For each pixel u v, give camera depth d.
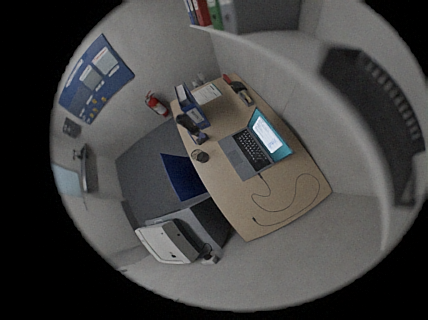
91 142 0.825
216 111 0.882
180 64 1.054
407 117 0.080
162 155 0.727
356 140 0.122
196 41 0.874
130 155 1.576
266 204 0.637
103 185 0.939
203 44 0.954
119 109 0.965
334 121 0.408
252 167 0.710
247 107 0.878
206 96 0.944
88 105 0.492
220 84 0.986
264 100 0.912
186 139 0.817
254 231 0.572
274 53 0.173
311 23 0.183
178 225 0.575
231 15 0.155
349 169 0.424
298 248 0.304
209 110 0.890
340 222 0.309
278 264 0.241
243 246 0.519
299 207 0.610
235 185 0.691
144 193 1.332
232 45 0.714
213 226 0.732
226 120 0.849
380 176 0.087
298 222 0.548
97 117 0.729
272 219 0.596
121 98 0.879
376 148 0.101
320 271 0.096
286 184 0.673
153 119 1.548
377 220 0.136
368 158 0.107
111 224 0.538
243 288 0.112
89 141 0.776
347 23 0.087
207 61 1.214
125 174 1.448
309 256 0.213
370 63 0.131
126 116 1.135
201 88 0.986
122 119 1.115
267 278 0.161
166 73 1.052
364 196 0.334
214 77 1.526
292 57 0.168
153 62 0.819
